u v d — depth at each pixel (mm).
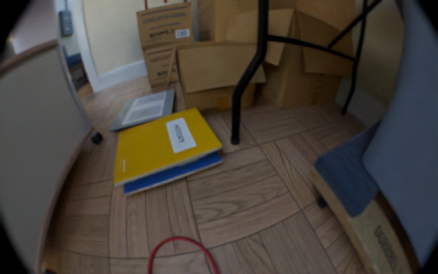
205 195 309
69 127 298
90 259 142
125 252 186
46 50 129
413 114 60
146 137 348
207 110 546
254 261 194
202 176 348
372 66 384
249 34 458
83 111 358
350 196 133
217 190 318
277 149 411
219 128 493
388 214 180
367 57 391
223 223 258
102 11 605
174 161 288
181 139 339
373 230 103
